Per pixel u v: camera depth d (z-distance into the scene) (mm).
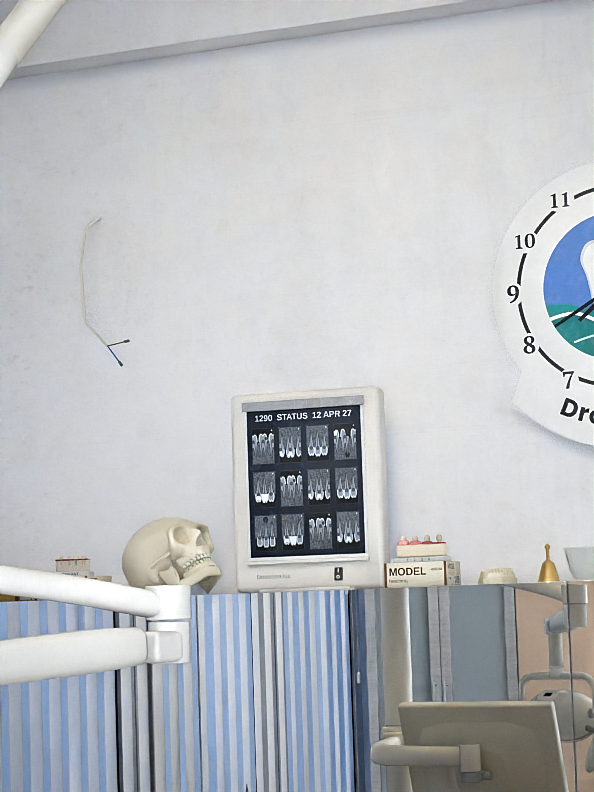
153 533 3877
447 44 3915
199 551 3853
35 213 4220
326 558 3765
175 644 2530
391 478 3878
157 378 4081
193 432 4041
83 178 4185
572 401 3729
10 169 4252
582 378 3726
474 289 3850
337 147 3981
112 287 4137
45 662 2366
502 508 3791
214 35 4014
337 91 3991
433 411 3858
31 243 4217
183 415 4052
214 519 4007
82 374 4145
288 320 3986
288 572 3794
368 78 3969
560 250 3763
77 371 4150
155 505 4057
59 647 2386
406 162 3924
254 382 4001
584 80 3806
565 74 3821
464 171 3879
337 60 3997
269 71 4050
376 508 3754
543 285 3769
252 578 3814
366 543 3752
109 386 4119
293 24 3952
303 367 3965
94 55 4111
